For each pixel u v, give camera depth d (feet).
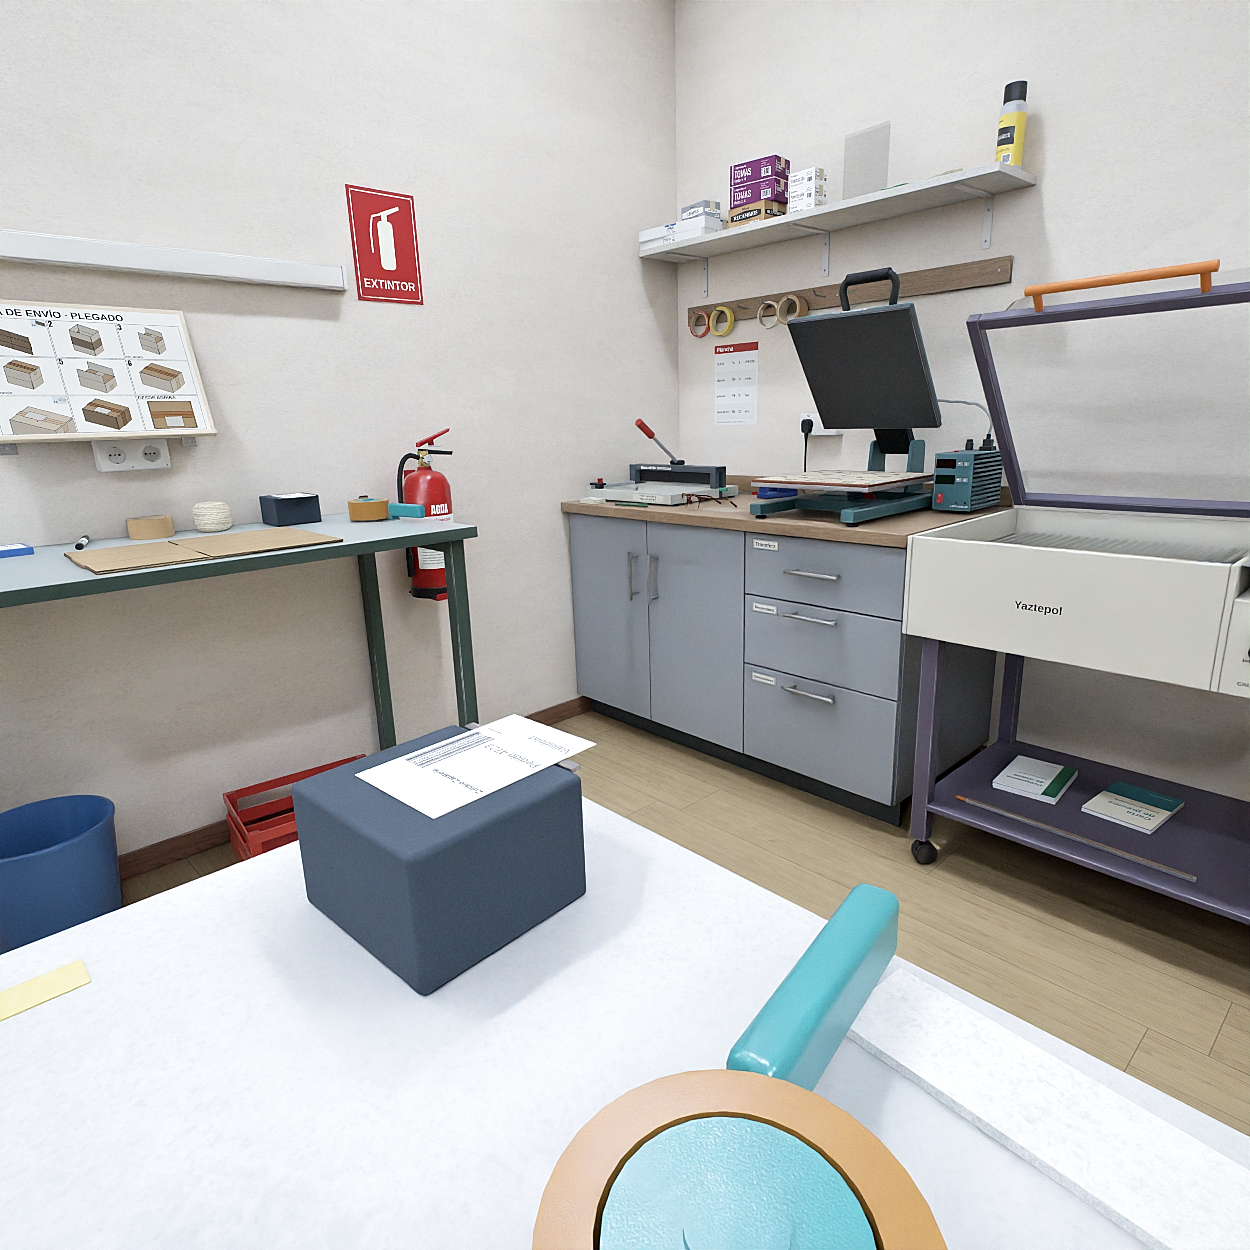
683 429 10.668
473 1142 0.983
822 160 8.494
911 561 6.112
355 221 7.340
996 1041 1.090
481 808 1.298
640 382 10.108
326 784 1.404
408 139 7.562
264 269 6.769
